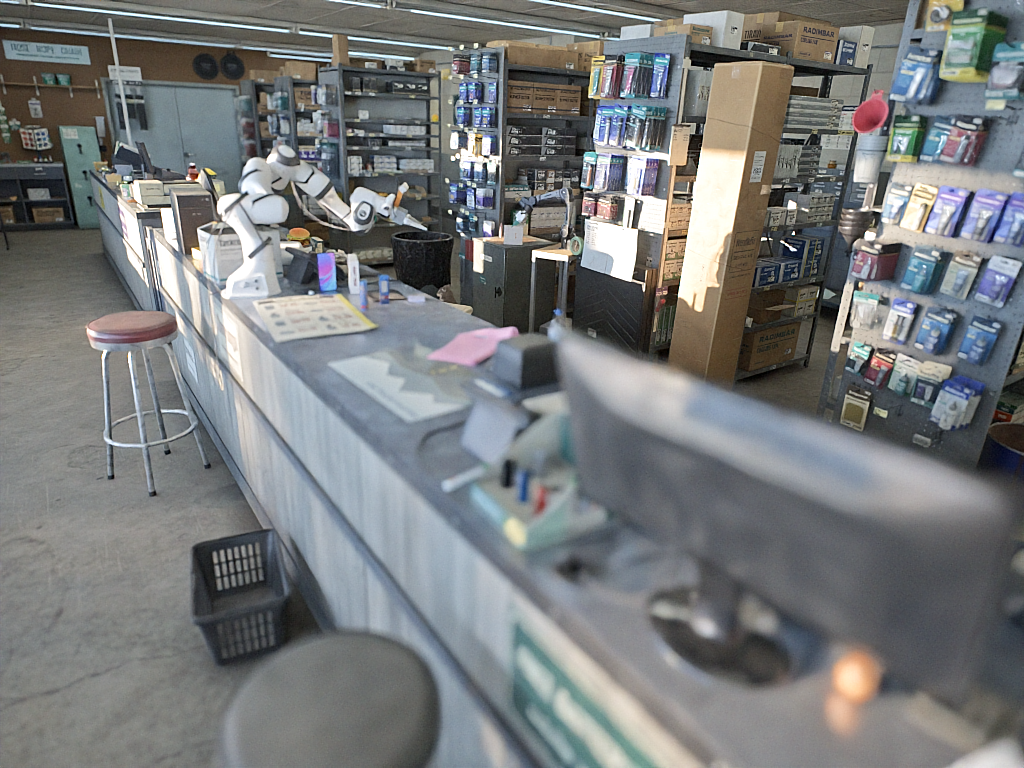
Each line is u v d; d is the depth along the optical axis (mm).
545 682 1070
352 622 1961
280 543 2353
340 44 6779
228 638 2225
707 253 3519
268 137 9574
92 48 9350
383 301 2549
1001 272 2411
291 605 2392
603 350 884
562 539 1149
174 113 10270
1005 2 2284
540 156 5306
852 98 6244
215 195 3481
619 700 912
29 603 2353
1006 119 2295
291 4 6033
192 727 1904
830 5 5121
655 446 845
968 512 588
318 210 8730
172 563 2589
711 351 3618
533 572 1062
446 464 1386
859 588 704
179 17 7149
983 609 635
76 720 1911
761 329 4517
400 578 1548
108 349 2810
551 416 1291
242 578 2427
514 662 1146
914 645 700
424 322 2352
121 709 1952
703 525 850
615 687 918
